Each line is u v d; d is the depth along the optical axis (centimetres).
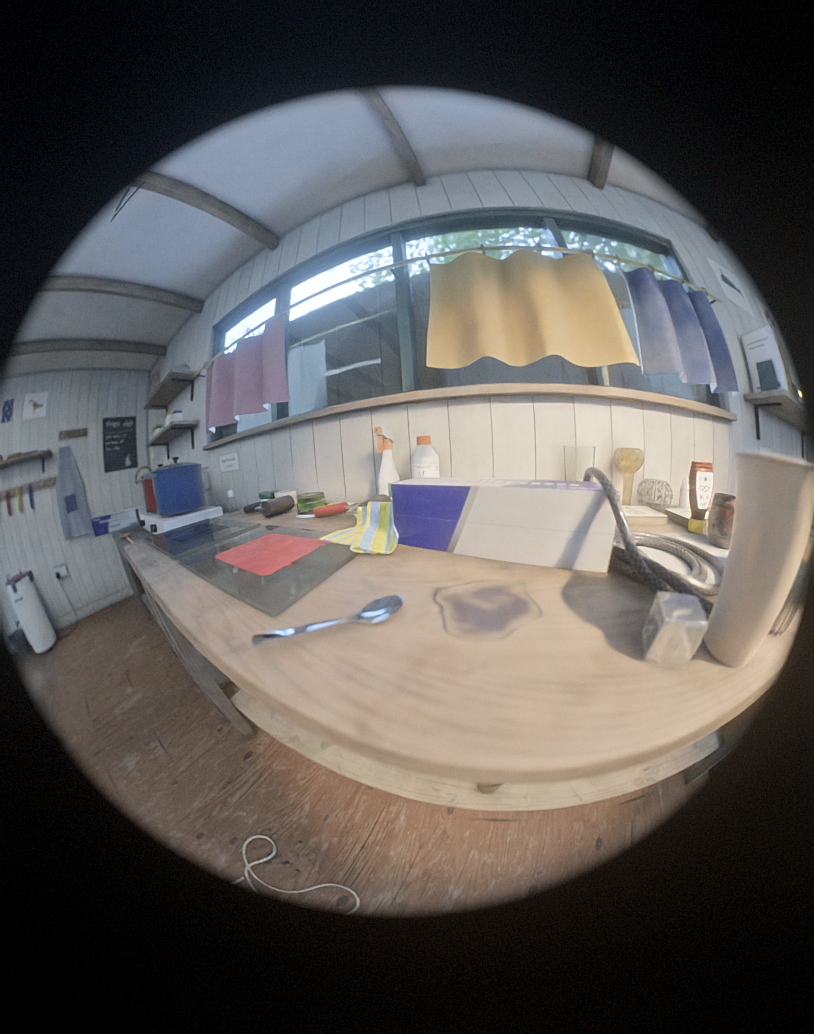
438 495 32.4
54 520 57.2
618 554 20.6
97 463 103.6
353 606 21.9
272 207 42.6
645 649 9.1
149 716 40.0
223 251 58.8
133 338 83.9
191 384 104.5
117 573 121.1
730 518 12.8
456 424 61.9
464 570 27.7
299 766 47.0
